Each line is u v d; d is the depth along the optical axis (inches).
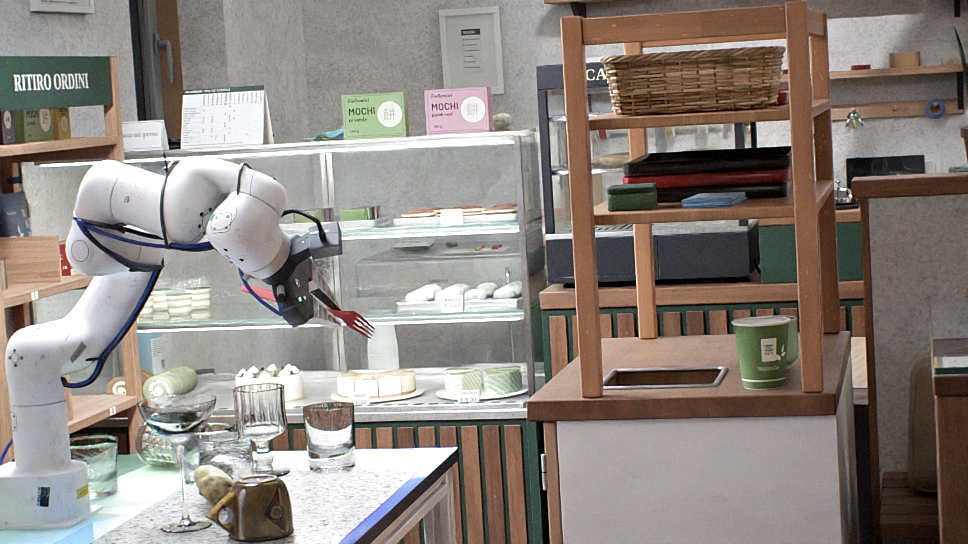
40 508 110.42
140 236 110.13
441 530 126.17
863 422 153.36
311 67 269.33
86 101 169.99
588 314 105.34
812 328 102.83
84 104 169.55
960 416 82.50
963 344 88.61
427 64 265.77
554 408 106.03
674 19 102.92
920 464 114.91
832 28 253.69
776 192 110.28
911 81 252.23
